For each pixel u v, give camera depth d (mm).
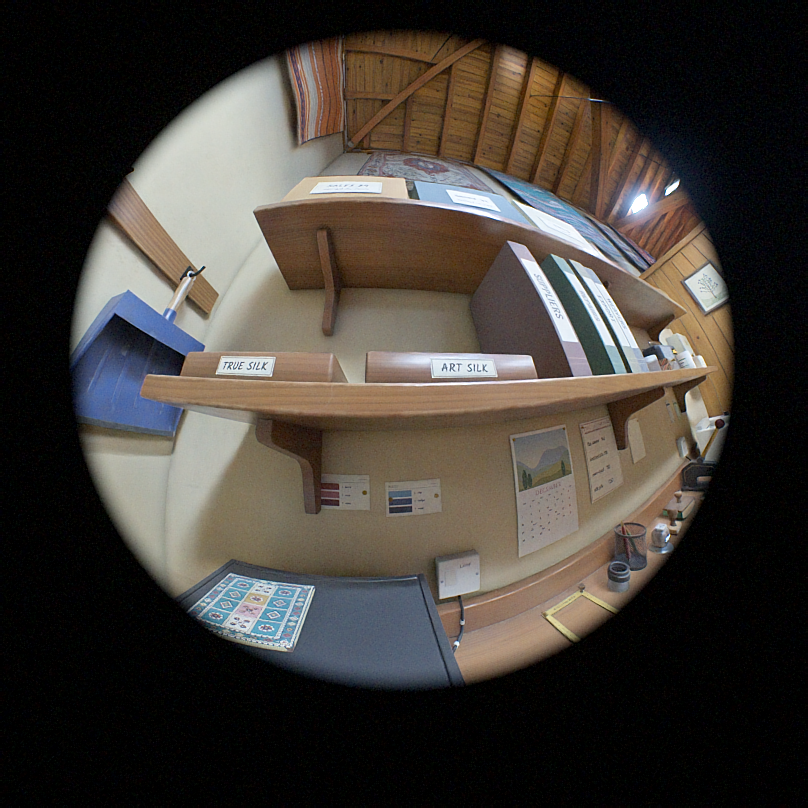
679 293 709
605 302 279
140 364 202
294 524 262
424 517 296
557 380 164
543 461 352
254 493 273
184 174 209
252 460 300
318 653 63
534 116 1178
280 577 155
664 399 488
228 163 319
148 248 187
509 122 1302
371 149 1547
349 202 285
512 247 301
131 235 145
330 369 163
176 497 225
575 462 357
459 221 327
